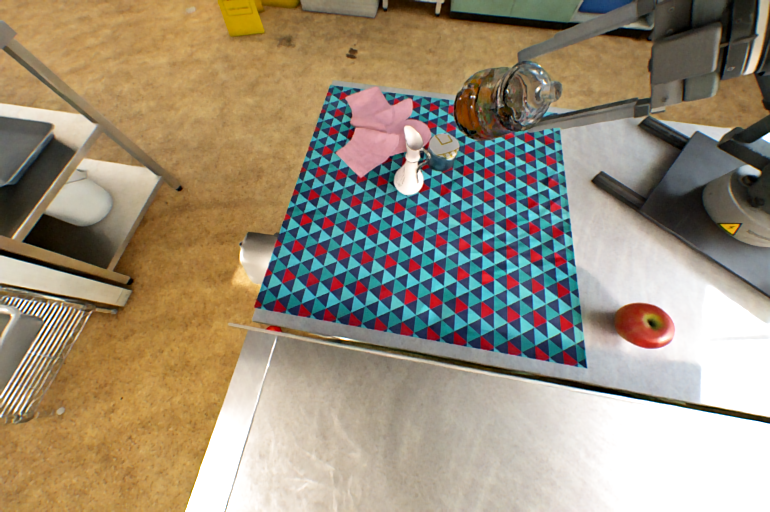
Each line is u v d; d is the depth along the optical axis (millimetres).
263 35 2200
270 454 402
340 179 589
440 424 416
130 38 2184
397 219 552
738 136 488
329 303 486
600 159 612
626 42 2167
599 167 603
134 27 2240
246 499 382
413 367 447
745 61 206
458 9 2157
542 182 587
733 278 505
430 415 421
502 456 401
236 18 2109
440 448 405
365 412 422
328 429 414
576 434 411
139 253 1472
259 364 447
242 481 389
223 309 1357
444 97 687
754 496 383
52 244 1320
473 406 425
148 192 1435
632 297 492
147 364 1260
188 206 1585
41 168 1057
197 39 2180
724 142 496
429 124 651
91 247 1314
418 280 503
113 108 1887
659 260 519
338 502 380
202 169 1687
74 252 1304
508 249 527
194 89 1960
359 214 556
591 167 603
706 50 205
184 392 1216
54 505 1065
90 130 1132
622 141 632
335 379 440
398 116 652
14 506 1064
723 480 390
